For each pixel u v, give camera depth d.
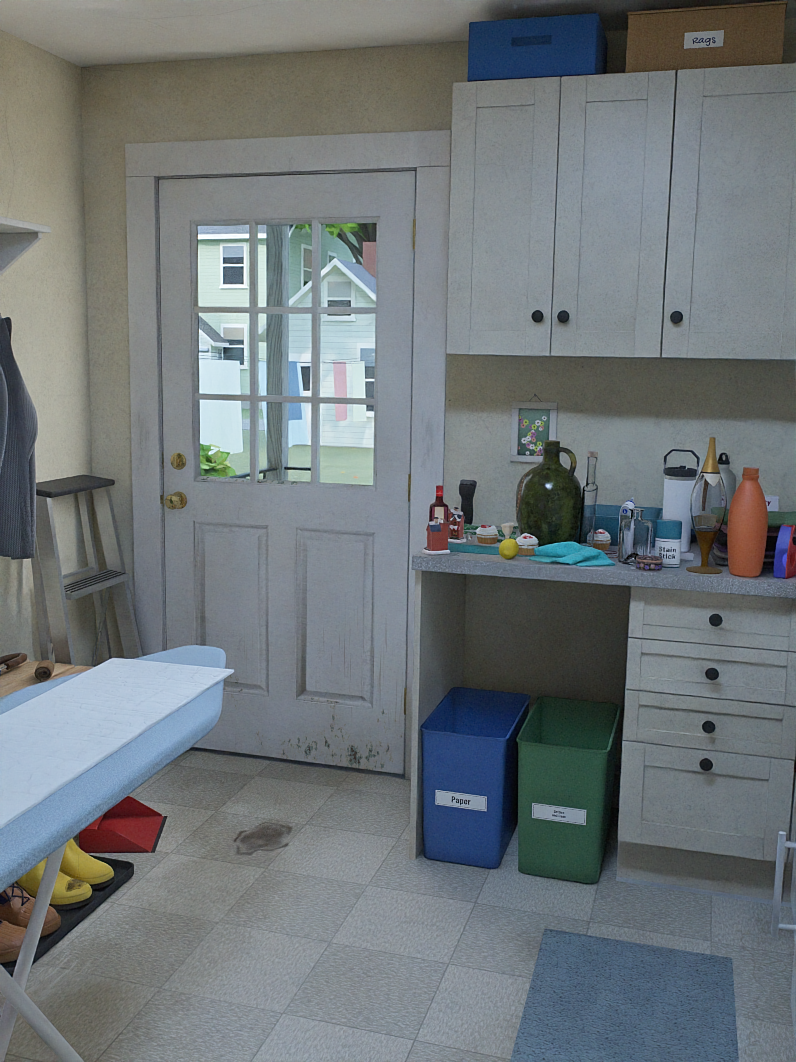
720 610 2.745
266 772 3.719
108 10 3.046
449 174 3.332
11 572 3.458
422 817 3.139
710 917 2.799
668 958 2.593
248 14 3.060
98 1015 2.340
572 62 2.904
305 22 3.124
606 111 2.893
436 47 3.304
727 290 2.871
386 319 3.476
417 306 3.422
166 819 3.327
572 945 2.643
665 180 2.868
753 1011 2.396
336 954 2.595
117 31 3.244
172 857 3.080
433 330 3.418
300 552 3.697
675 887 2.942
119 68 3.615
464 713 3.421
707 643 2.759
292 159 3.470
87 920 2.730
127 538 3.871
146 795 3.508
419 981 2.489
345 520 3.619
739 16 2.774
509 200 3.001
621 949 2.629
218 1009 2.369
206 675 1.885
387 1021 2.337
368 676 3.692
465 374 3.427
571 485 2.971
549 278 2.993
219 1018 2.337
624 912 2.817
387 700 3.671
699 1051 2.245
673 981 2.497
